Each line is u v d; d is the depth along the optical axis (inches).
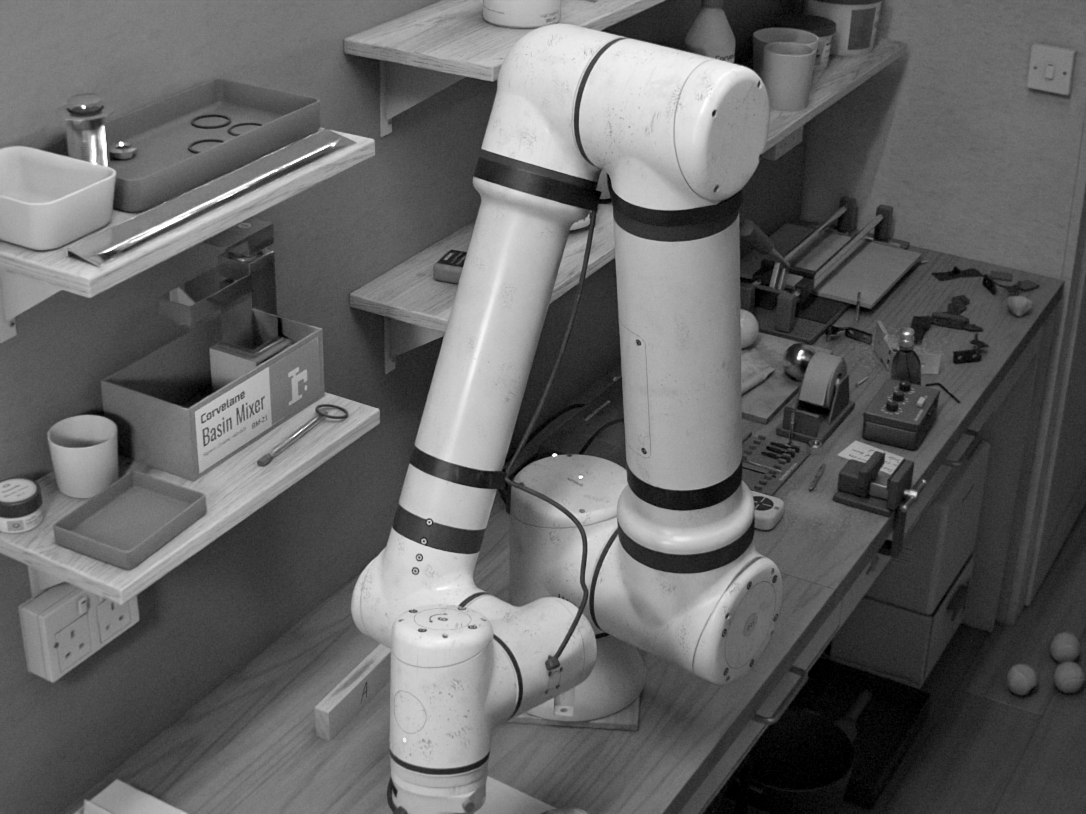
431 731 64.61
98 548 65.61
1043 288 134.11
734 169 66.49
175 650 82.73
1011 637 148.89
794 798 118.82
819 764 126.88
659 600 76.80
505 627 68.48
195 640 84.02
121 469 72.30
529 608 70.53
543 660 68.33
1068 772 132.09
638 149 66.09
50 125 67.53
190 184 66.39
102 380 72.33
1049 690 141.86
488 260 70.10
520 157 68.98
